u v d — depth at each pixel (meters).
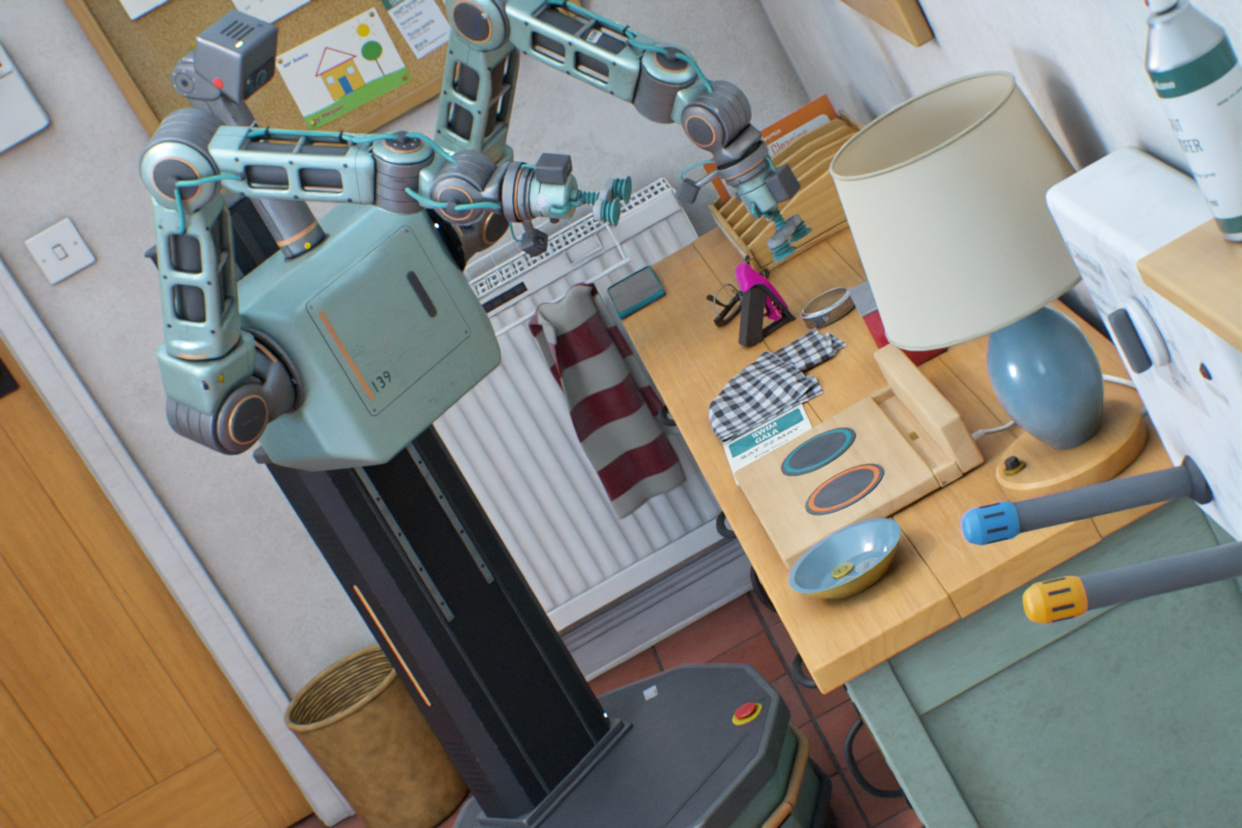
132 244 4.288
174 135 2.926
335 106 4.256
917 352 2.889
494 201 2.890
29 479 4.448
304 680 4.562
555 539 4.414
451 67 3.261
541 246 2.968
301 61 4.226
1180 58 1.561
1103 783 2.485
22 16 4.154
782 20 4.150
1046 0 2.222
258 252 3.405
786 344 3.181
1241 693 2.479
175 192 2.943
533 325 4.224
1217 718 2.483
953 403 2.751
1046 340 2.387
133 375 4.353
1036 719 2.453
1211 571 1.976
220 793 4.674
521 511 4.393
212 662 4.598
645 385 4.289
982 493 2.517
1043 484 2.409
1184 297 1.587
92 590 4.524
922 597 2.384
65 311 4.304
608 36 3.142
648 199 4.274
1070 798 2.484
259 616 4.514
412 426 3.310
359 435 3.257
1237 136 1.577
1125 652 2.447
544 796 3.654
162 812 4.668
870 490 2.603
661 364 3.356
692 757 3.579
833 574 2.506
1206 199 1.614
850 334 3.098
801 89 4.386
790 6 3.953
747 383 3.081
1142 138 2.152
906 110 2.439
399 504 3.523
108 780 4.635
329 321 3.235
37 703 4.571
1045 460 2.447
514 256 4.394
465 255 3.397
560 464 4.379
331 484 3.454
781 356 3.146
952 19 2.697
